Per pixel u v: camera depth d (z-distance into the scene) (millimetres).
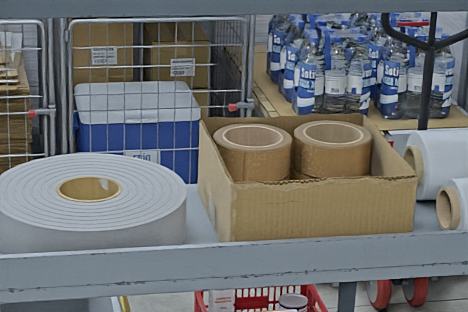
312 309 4159
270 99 4684
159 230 1494
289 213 1503
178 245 1457
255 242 1473
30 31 5200
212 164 1600
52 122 4494
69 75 4439
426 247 1519
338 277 1509
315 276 1502
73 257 1426
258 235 1504
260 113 4696
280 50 4686
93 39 4857
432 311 4360
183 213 1547
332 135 1703
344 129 1695
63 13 1329
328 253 1494
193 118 4643
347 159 1622
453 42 3930
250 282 1487
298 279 1499
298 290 4470
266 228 1503
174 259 1454
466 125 4493
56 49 4807
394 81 4458
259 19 5387
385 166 1633
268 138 1673
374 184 1511
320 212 1512
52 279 1432
